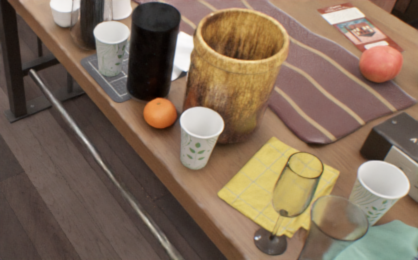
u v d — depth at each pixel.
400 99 1.210
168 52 1.137
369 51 1.223
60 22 1.417
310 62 1.306
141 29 1.100
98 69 1.317
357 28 1.386
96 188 2.224
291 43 1.356
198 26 1.044
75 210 2.155
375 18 1.414
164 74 1.179
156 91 1.209
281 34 1.029
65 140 2.405
